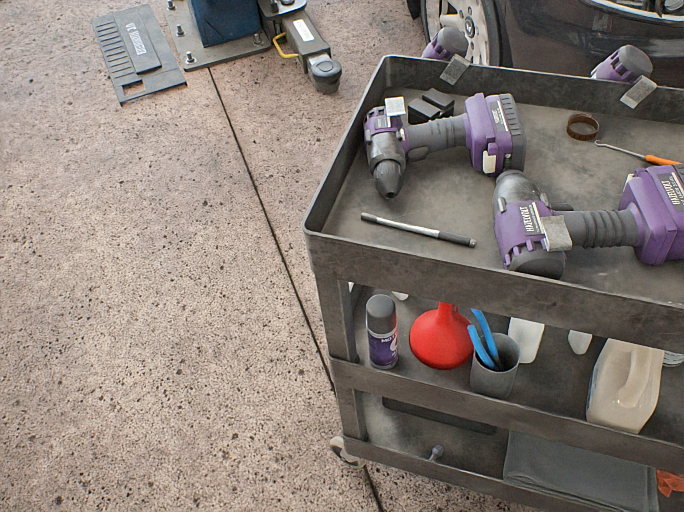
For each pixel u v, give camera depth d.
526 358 1.123
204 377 1.735
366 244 0.827
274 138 2.351
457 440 1.403
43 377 1.774
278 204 2.133
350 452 1.420
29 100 2.623
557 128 1.034
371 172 0.972
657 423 1.051
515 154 0.928
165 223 2.117
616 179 0.952
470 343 1.144
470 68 1.061
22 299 1.957
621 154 0.984
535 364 1.137
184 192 2.205
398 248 0.899
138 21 2.884
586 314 0.795
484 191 0.957
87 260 2.039
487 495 1.480
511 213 0.833
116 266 2.013
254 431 1.624
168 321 1.863
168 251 2.037
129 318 1.881
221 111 2.478
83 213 2.177
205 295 1.913
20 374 1.786
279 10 2.650
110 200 2.207
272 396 1.683
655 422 1.053
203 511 1.506
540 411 1.015
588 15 1.631
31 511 1.538
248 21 2.726
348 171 1.004
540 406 1.086
